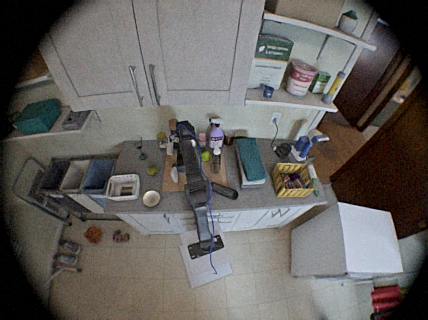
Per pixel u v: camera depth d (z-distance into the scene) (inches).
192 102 26.65
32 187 43.90
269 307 54.15
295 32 27.15
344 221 41.24
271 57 26.92
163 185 40.22
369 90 101.71
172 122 39.79
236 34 18.62
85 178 45.86
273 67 28.60
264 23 25.21
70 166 47.82
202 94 25.57
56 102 33.29
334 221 44.20
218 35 18.61
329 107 31.72
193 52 20.21
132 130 45.31
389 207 52.36
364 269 33.76
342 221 41.21
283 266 63.24
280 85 34.41
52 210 53.04
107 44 17.40
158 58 20.03
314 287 58.57
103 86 22.25
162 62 20.57
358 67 107.62
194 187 23.40
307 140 45.98
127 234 63.87
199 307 52.86
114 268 56.76
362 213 42.98
